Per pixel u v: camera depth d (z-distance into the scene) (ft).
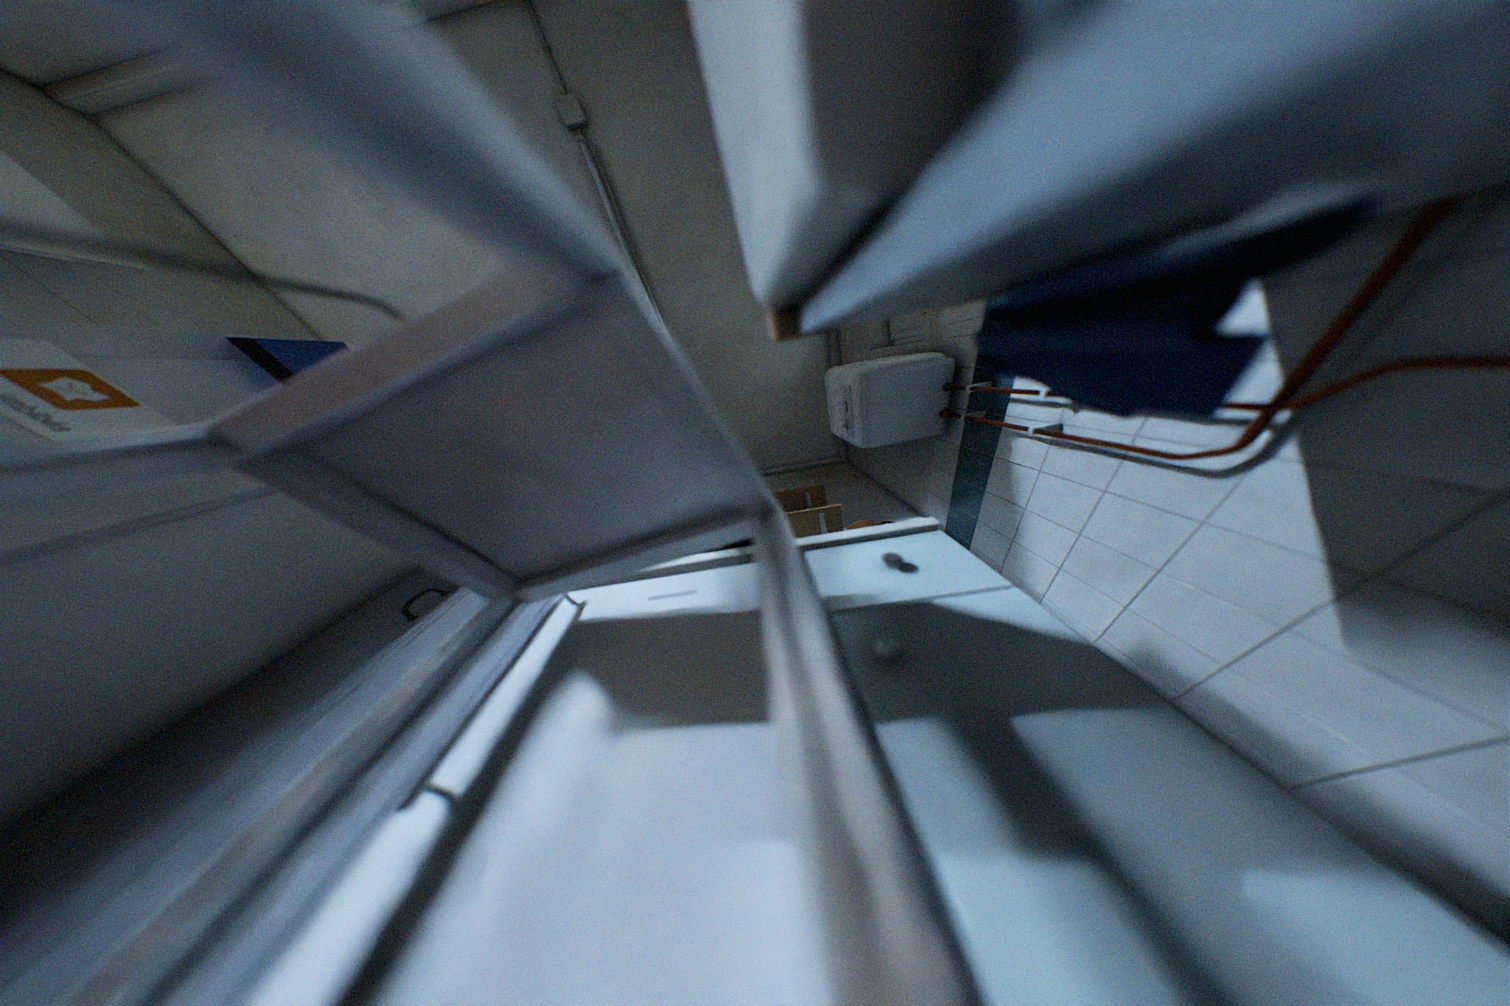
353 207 4.478
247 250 4.694
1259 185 0.348
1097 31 0.215
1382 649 1.205
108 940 0.920
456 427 1.068
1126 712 0.920
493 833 0.908
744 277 5.252
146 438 0.821
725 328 5.710
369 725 0.935
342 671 1.839
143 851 1.127
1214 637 1.693
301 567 2.347
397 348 0.814
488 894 0.793
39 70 3.453
